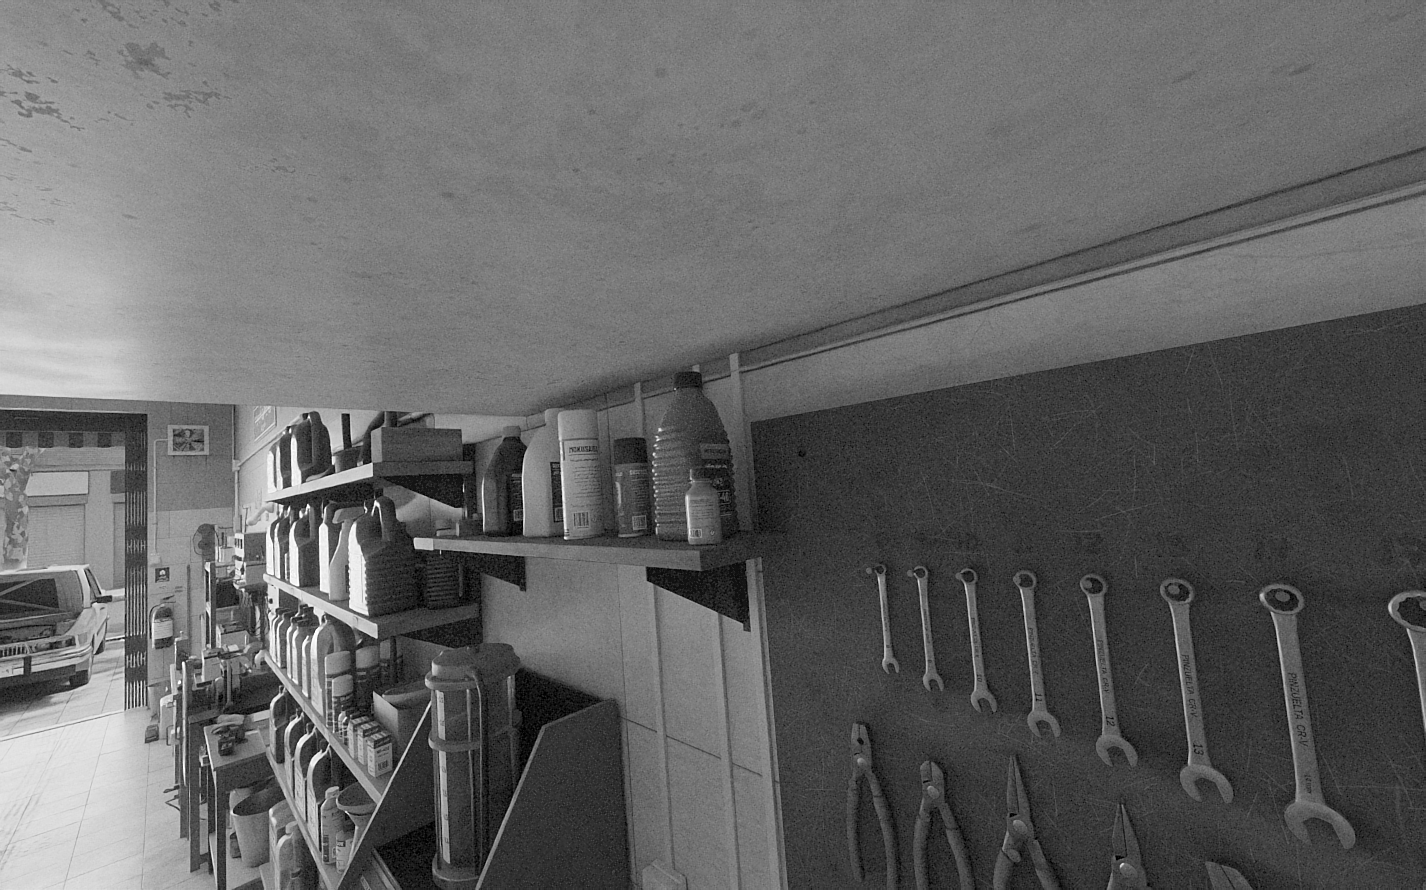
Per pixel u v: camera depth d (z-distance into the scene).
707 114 0.280
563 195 0.345
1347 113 0.320
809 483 0.668
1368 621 0.359
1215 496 0.411
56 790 3.942
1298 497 0.381
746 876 0.788
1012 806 0.495
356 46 0.223
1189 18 0.241
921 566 0.559
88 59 0.220
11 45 0.211
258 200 0.326
